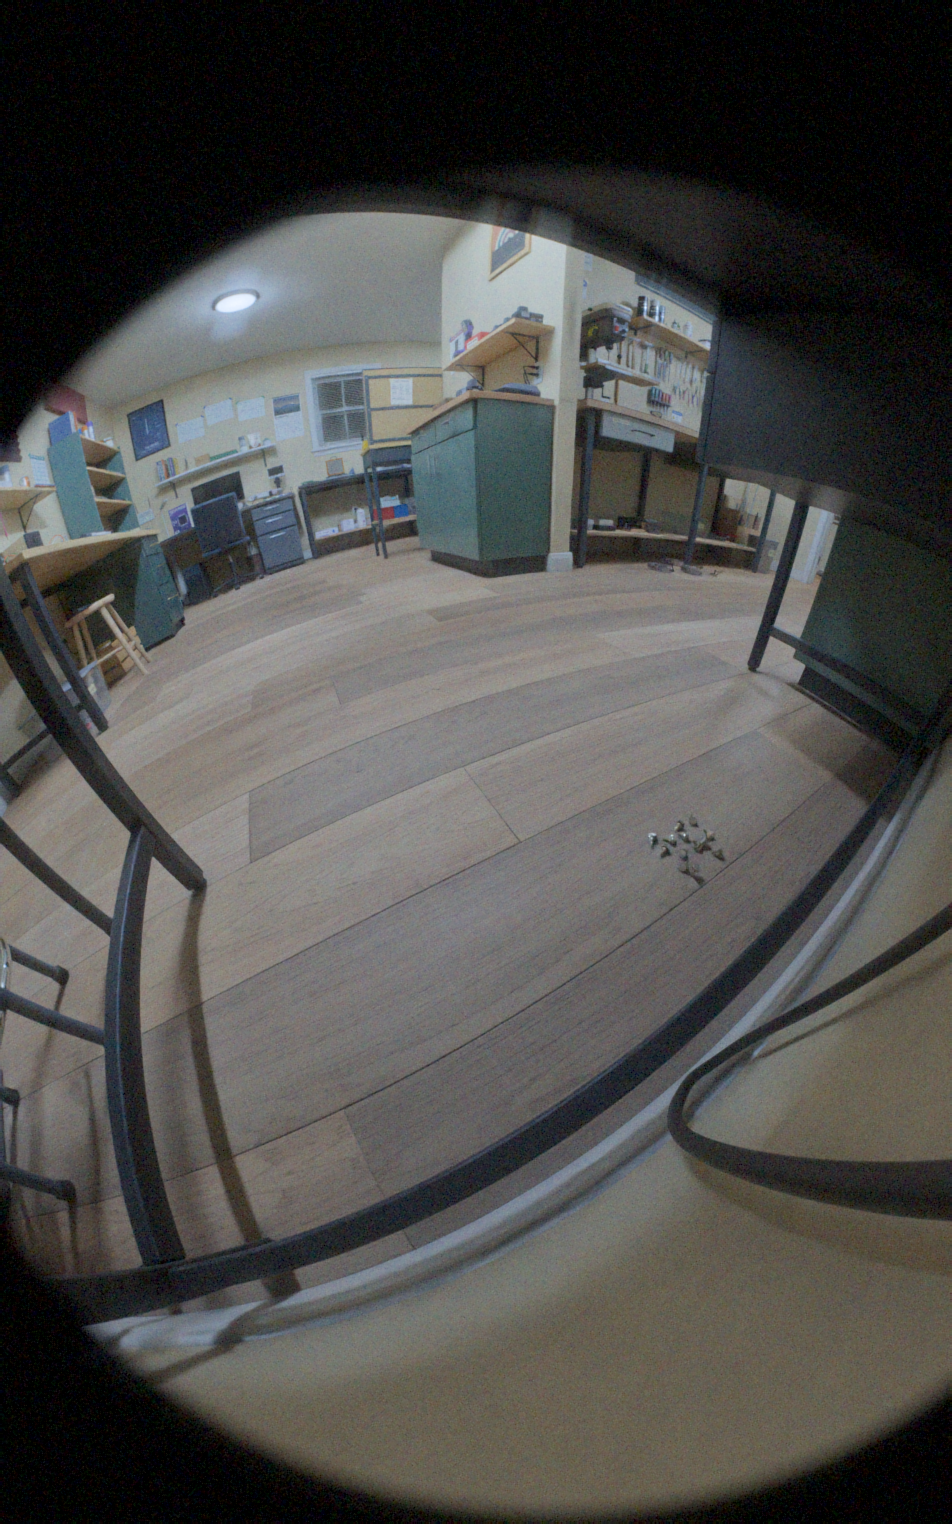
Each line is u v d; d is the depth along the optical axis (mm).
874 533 513
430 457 1252
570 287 524
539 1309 80
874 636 648
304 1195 216
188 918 386
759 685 872
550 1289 93
